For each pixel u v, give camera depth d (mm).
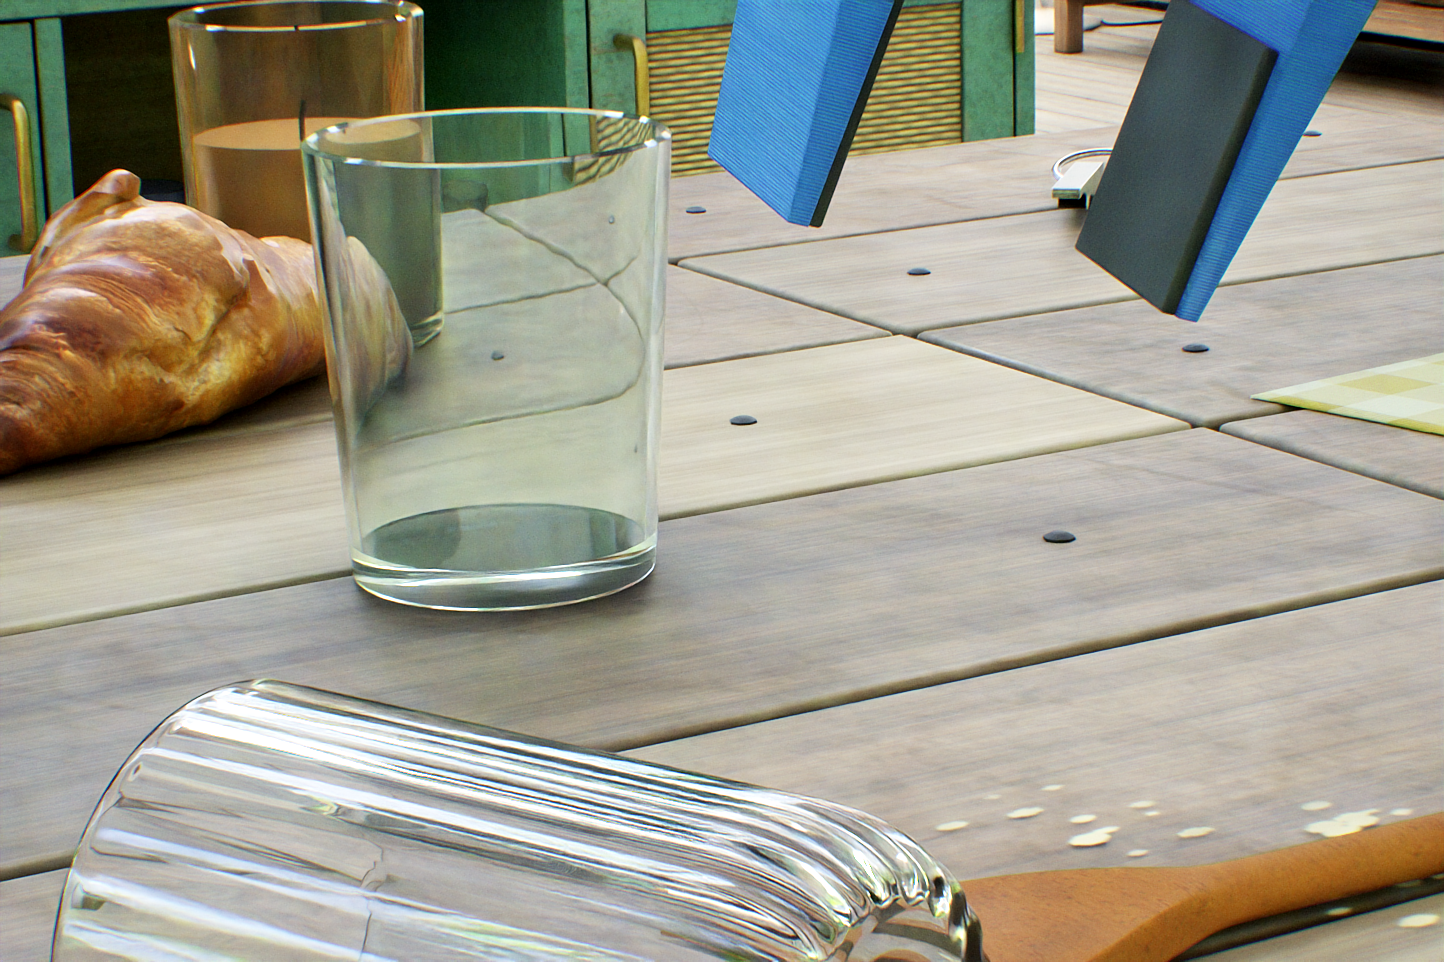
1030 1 2890
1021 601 709
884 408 876
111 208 877
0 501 809
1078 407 872
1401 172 1198
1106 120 6208
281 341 874
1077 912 519
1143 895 523
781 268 1057
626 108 2720
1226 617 698
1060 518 770
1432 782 598
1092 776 605
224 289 854
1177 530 758
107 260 853
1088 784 601
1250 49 391
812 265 1061
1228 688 651
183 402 853
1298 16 388
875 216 1140
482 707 651
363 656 684
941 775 608
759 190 380
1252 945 529
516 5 2742
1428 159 1228
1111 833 578
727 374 918
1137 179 406
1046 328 964
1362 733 624
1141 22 7485
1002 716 638
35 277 867
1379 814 583
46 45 2474
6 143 2474
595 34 2693
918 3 2836
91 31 2936
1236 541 748
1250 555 738
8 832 592
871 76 371
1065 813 587
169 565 752
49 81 2480
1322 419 853
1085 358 926
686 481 810
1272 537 751
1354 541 746
